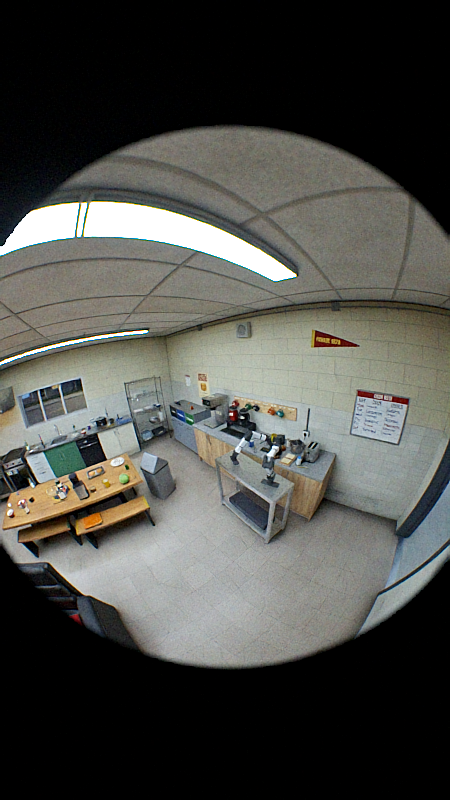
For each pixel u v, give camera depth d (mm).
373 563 907
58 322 1088
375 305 1275
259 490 1597
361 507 1793
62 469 2509
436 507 988
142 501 1975
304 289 1358
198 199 319
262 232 550
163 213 316
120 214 252
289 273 901
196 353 3767
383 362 1394
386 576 623
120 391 4004
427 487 885
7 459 1414
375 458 1624
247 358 2795
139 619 528
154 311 1842
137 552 1475
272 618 672
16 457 1613
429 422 1043
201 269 938
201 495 2671
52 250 261
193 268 903
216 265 904
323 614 551
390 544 1020
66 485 1527
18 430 1933
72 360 2955
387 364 1363
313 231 482
